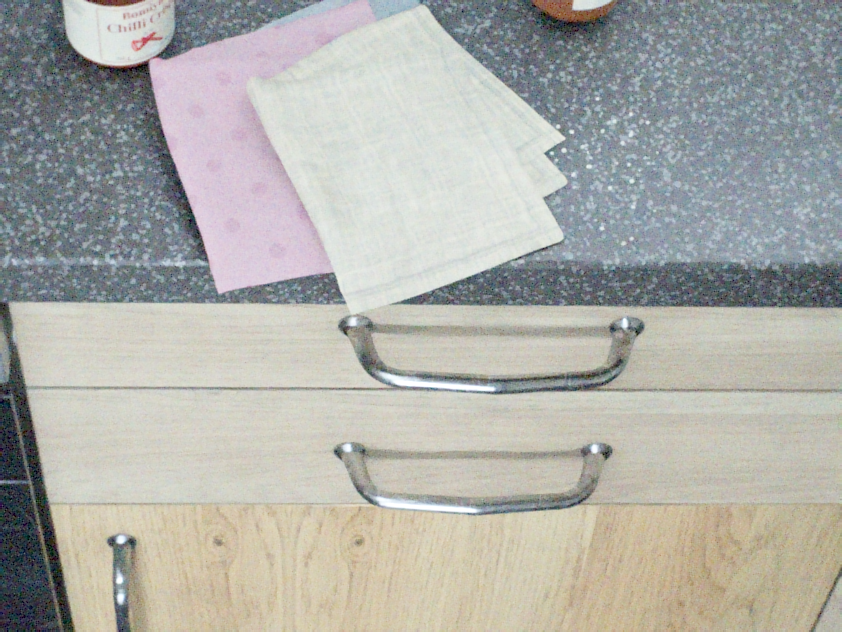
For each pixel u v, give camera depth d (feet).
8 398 3.879
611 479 4.354
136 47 3.620
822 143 3.674
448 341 3.892
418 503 4.139
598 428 4.177
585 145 3.640
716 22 3.829
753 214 3.572
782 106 3.719
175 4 3.777
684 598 4.839
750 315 3.850
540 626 4.941
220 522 4.459
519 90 3.705
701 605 4.873
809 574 4.754
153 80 3.549
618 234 3.530
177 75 3.553
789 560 4.692
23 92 3.636
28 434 4.253
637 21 3.819
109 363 3.920
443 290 3.535
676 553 4.646
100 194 3.516
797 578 4.770
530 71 3.733
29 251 3.438
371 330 3.837
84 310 3.769
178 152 3.489
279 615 4.848
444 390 3.767
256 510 4.419
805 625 4.982
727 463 4.312
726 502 4.454
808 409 4.140
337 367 3.956
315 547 4.569
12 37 3.709
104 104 3.631
